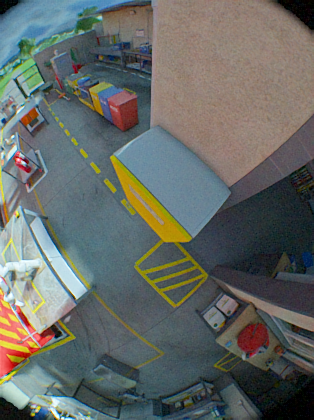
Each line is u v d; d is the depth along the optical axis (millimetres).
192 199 442
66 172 2323
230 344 790
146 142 503
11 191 2231
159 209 437
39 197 2187
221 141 346
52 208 2131
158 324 1640
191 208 434
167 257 1946
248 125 236
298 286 440
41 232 1783
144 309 1719
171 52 210
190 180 461
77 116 2782
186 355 1411
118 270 1887
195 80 248
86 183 2256
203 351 1417
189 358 1380
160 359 1399
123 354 1430
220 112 275
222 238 2014
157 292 1800
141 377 1218
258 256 1802
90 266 1890
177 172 468
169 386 1090
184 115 384
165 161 480
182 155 489
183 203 439
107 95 1979
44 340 1038
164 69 277
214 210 433
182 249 1976
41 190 2227
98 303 1726
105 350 1440
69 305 1100
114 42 2866
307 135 113
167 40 178
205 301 1737
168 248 1982
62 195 2197
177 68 249
